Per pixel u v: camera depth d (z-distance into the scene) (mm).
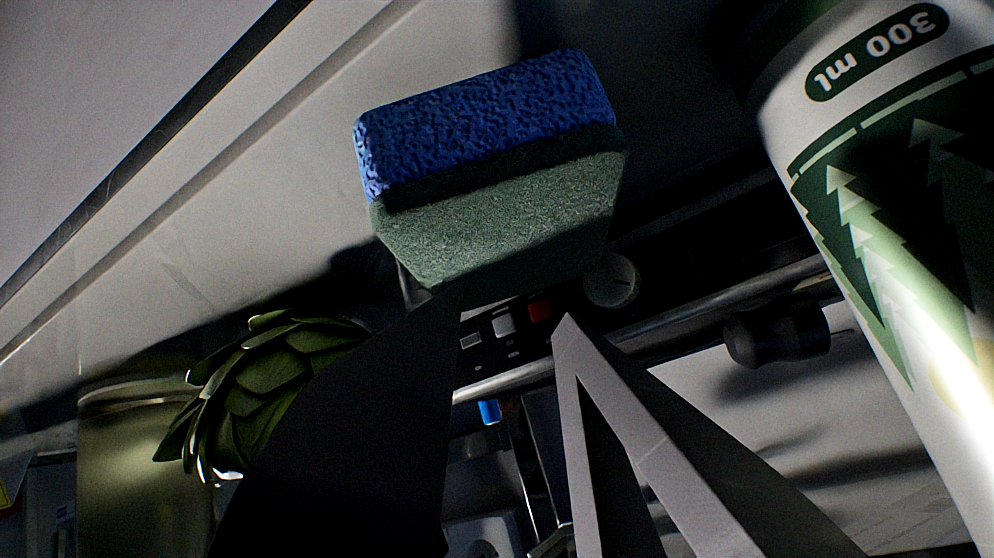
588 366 106
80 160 145
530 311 259
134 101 131
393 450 53
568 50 114
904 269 101
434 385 68
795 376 406
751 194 212
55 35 177
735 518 63
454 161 109
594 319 243
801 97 115
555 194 119
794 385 405
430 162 109
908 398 109
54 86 168
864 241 108
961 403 95
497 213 120
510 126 109
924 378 102
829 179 113
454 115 112
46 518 987
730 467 74
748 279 209
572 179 114
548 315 253
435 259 136
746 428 419
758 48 124
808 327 238
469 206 112
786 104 119
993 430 91
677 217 229
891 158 101
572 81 111
